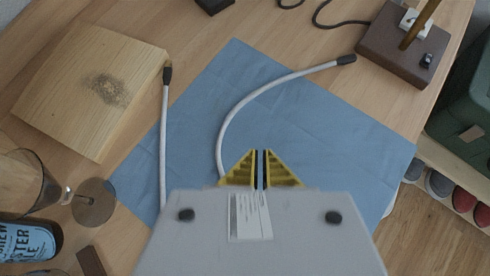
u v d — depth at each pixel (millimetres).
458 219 1139
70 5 427
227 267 76
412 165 1002
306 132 359
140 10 444
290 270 75
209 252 81
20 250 248
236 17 430
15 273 306
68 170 352
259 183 338
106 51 395
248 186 128
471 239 1107
